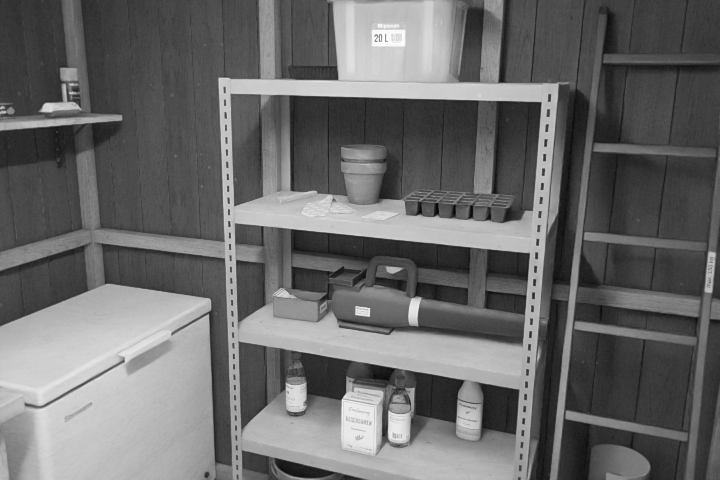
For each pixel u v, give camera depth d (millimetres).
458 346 2119
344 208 2171
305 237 2582
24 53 2541
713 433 2183
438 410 2543
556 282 2244
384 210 2165
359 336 2187
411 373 2415
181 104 2648
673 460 2270
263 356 2776
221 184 2664
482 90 1779
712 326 2134
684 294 2142
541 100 1732
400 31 1932
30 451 1988
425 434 2376
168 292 2878
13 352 2174
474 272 2317
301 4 2381
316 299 2391
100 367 2145
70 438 2060
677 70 2011
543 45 2127
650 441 2284
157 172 2761
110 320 2459
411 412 2434
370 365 2605
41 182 2672
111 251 2939
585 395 2328
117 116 2641
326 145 2467
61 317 2484
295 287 2648
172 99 2658
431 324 2159
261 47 2415
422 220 2025
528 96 1741
